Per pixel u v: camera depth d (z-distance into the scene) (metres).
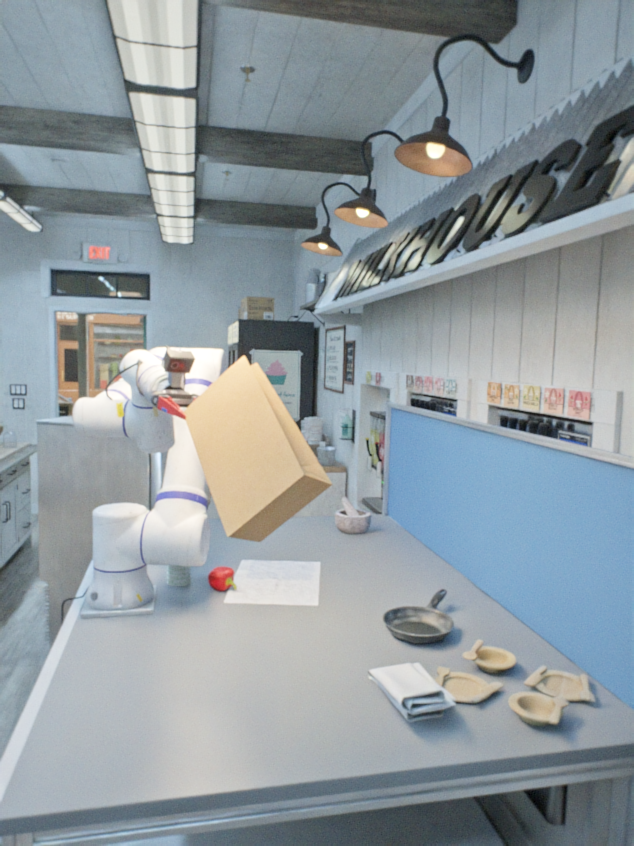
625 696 1.440
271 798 1.134
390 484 3.090
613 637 1.481
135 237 6.379
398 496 2.973
